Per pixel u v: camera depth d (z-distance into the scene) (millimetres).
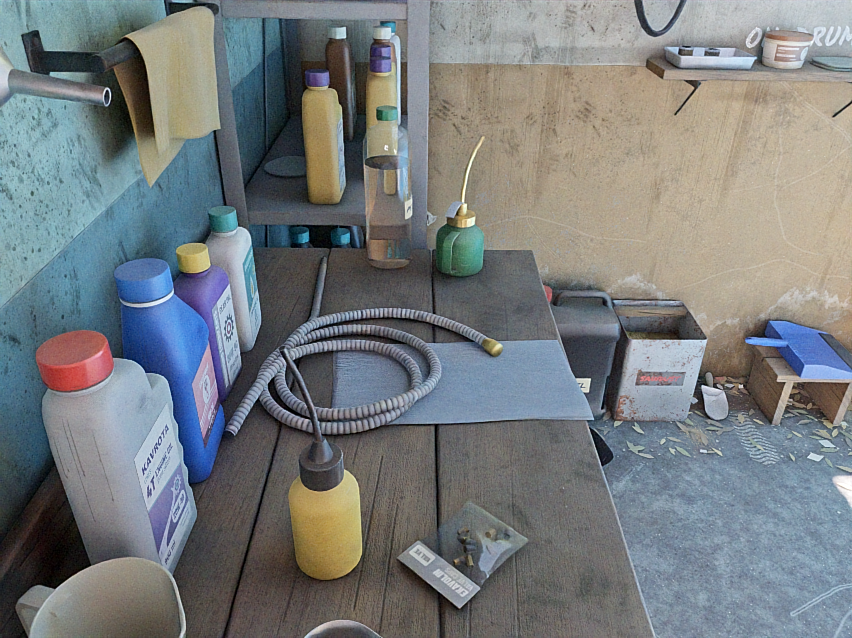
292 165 1410
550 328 1004
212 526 674
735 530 1742
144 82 759
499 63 1798
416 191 1220
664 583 1601
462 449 776
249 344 932
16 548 563
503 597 610
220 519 682
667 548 1689
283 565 636
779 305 2180
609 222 2030
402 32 1757
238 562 638
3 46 579
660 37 1768
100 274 758
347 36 1760
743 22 1752
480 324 1011
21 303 608
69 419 491
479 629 582
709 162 1939
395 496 712
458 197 1986
